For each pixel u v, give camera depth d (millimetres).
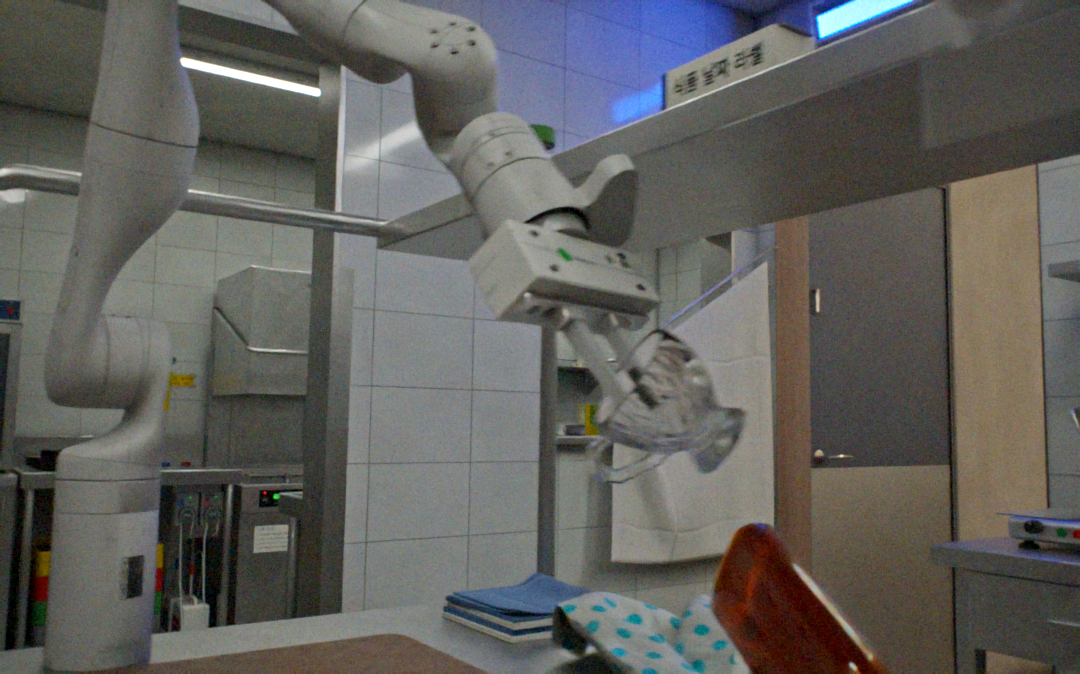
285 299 4396
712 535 2909
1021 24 460
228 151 4971
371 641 901
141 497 868
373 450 2360
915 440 3737
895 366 3692
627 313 653
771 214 896
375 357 2381
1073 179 2362
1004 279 4200
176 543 4685
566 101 2800
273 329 4352
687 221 933
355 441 2334
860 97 575
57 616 836
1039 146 668
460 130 728
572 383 6203
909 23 518
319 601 2252
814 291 3421
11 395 3879
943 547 1818
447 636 987
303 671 791
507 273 583
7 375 3879
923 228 3871
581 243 641
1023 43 490
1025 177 4372
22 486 3690
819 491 3371
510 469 2596
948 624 3782
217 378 4684
